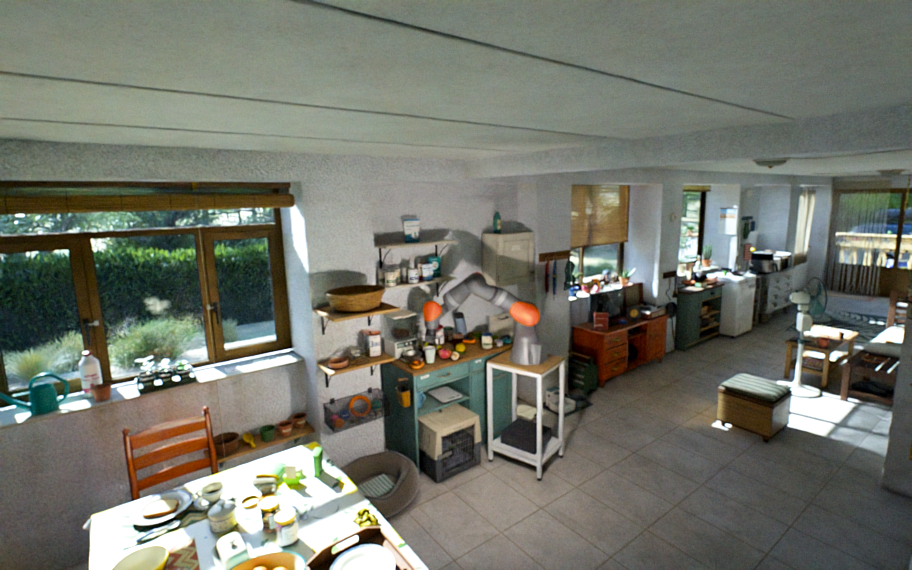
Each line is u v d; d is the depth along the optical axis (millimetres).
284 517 1602
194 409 2733
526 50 886
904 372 2837
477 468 3273
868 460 3291
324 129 1833
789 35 825
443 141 2292
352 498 1854
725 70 1053
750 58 962
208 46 836
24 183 2085
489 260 3858
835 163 4628
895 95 1362
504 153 2906
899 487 2918
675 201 5315
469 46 837
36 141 2016
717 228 6617
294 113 1490
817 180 8144
